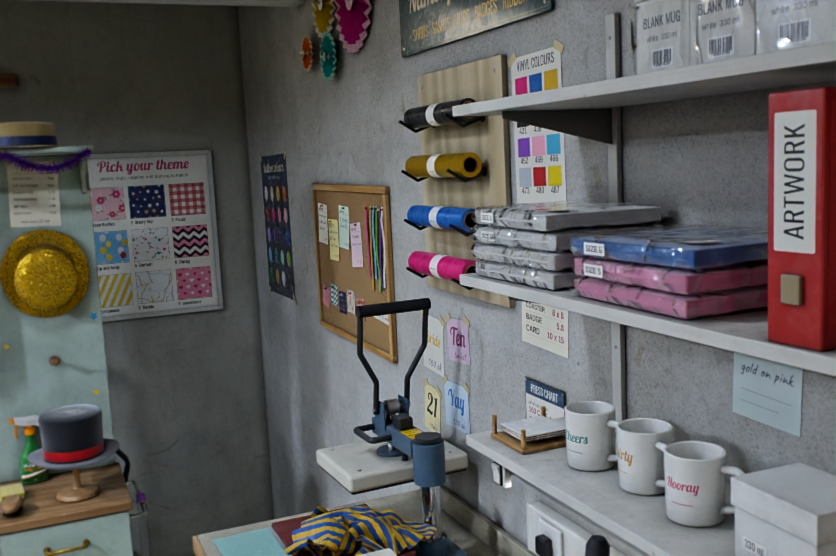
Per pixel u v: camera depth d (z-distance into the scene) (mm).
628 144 1522
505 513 2079
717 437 1388
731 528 1190
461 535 2205
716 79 988
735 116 1288
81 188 2928
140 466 4093
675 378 1467
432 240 2272
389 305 2083
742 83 1073
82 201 2935
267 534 2265
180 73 3988
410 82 2344
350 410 3086
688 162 1388
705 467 1181
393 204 2536
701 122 1353
